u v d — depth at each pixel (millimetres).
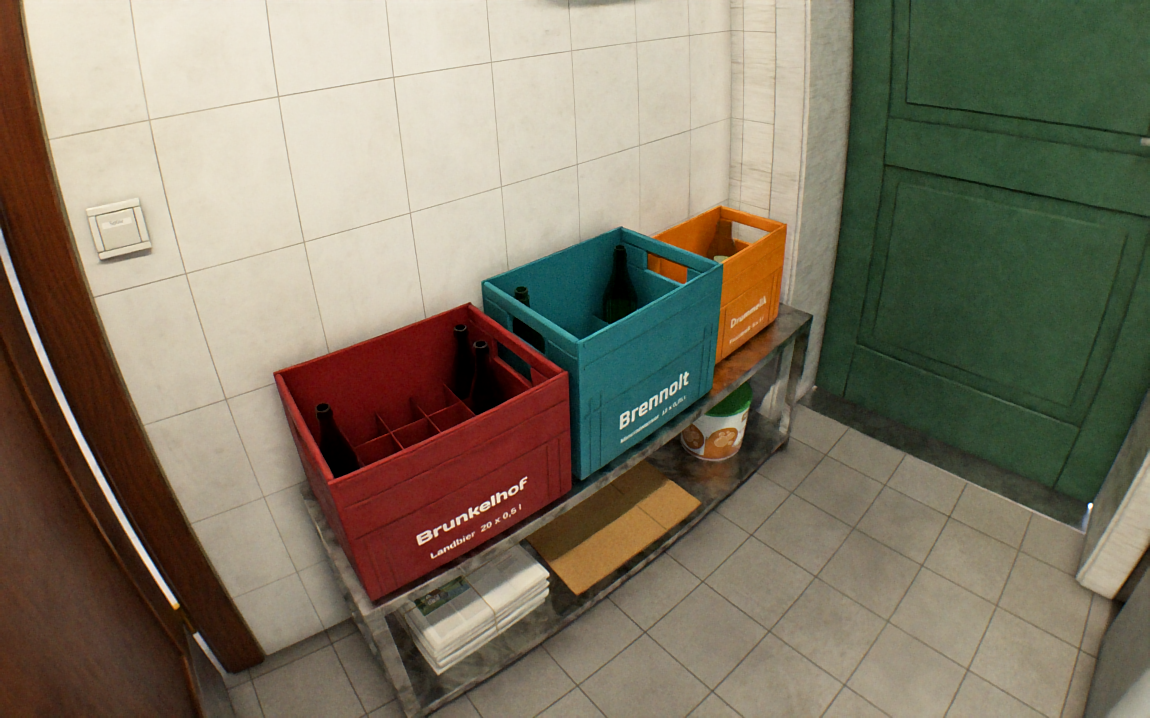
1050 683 633
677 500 1278
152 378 782
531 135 1144
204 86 781
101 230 708
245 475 891
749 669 863
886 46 1366
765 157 1473
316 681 902
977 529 1036
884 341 1502
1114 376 936
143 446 768
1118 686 495
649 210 1397
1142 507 702
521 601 980
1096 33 921
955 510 1112
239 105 816
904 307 1431
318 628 1022
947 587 916
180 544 814
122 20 699
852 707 729
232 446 872
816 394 1689
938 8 1229
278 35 833
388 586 714
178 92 760
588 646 978
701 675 872
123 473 750
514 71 1096
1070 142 1011
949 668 740
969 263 1256
